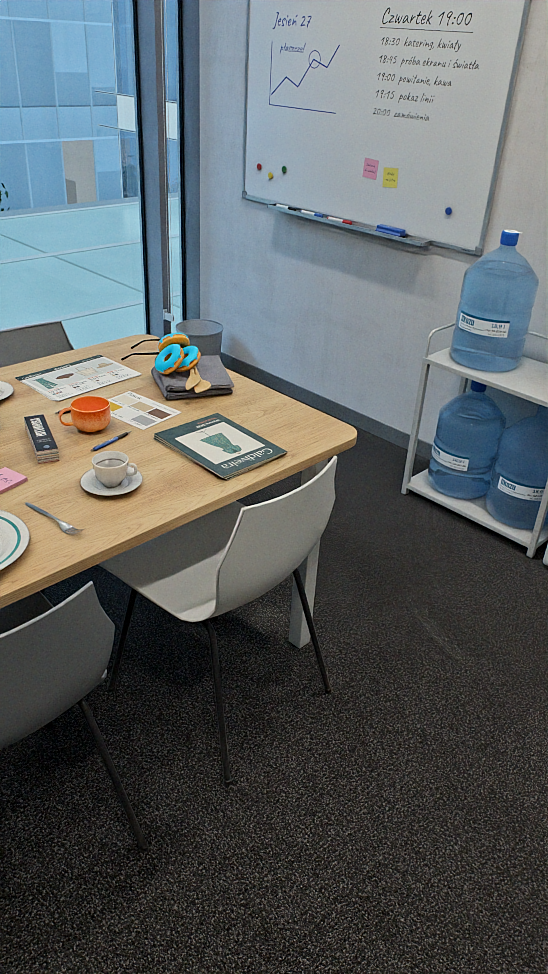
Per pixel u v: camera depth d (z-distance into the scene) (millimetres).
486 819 1853
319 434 1987
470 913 1649
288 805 1859
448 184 2921
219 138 3743
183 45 3706
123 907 1622
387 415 3563
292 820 1824
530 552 2809
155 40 3459
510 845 1795
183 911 1621
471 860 1757
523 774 1974
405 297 3260
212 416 2014
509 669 2308
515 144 2693
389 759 1994
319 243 3507
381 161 3103
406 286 3237
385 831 1810
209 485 1733
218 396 2165
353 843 1779
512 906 1667
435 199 2983
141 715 2081
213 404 2116
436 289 3134
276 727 2068
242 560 1621
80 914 1605
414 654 2344
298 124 3346
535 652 2380
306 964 1540
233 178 3767
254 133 3550
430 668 2295
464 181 2869
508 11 2546
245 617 2454
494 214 2839
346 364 3642
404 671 2278
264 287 3872
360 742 2038
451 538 2912
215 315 4234
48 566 1443
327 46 3103
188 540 2035
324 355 3728
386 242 3235
